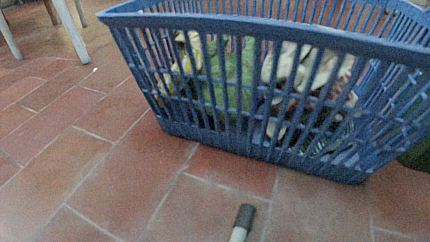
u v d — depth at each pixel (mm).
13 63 891
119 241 290
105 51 872
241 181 367
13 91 663
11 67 852
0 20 768
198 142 443
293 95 255
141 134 466
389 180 343
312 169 353
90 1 2299
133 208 332
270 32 200
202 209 329
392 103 323
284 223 304
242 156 410
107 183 369
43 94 628
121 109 540
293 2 1577
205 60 266
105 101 572
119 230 302
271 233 294
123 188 361
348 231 283
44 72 765
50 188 357
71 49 946
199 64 338
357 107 224
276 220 309
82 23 1237
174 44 267
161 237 295
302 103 254
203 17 216
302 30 185
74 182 369
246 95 360
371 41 163
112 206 334
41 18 1816
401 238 264
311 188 347
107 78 676
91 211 325
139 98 574
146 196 349
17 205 326
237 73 261
